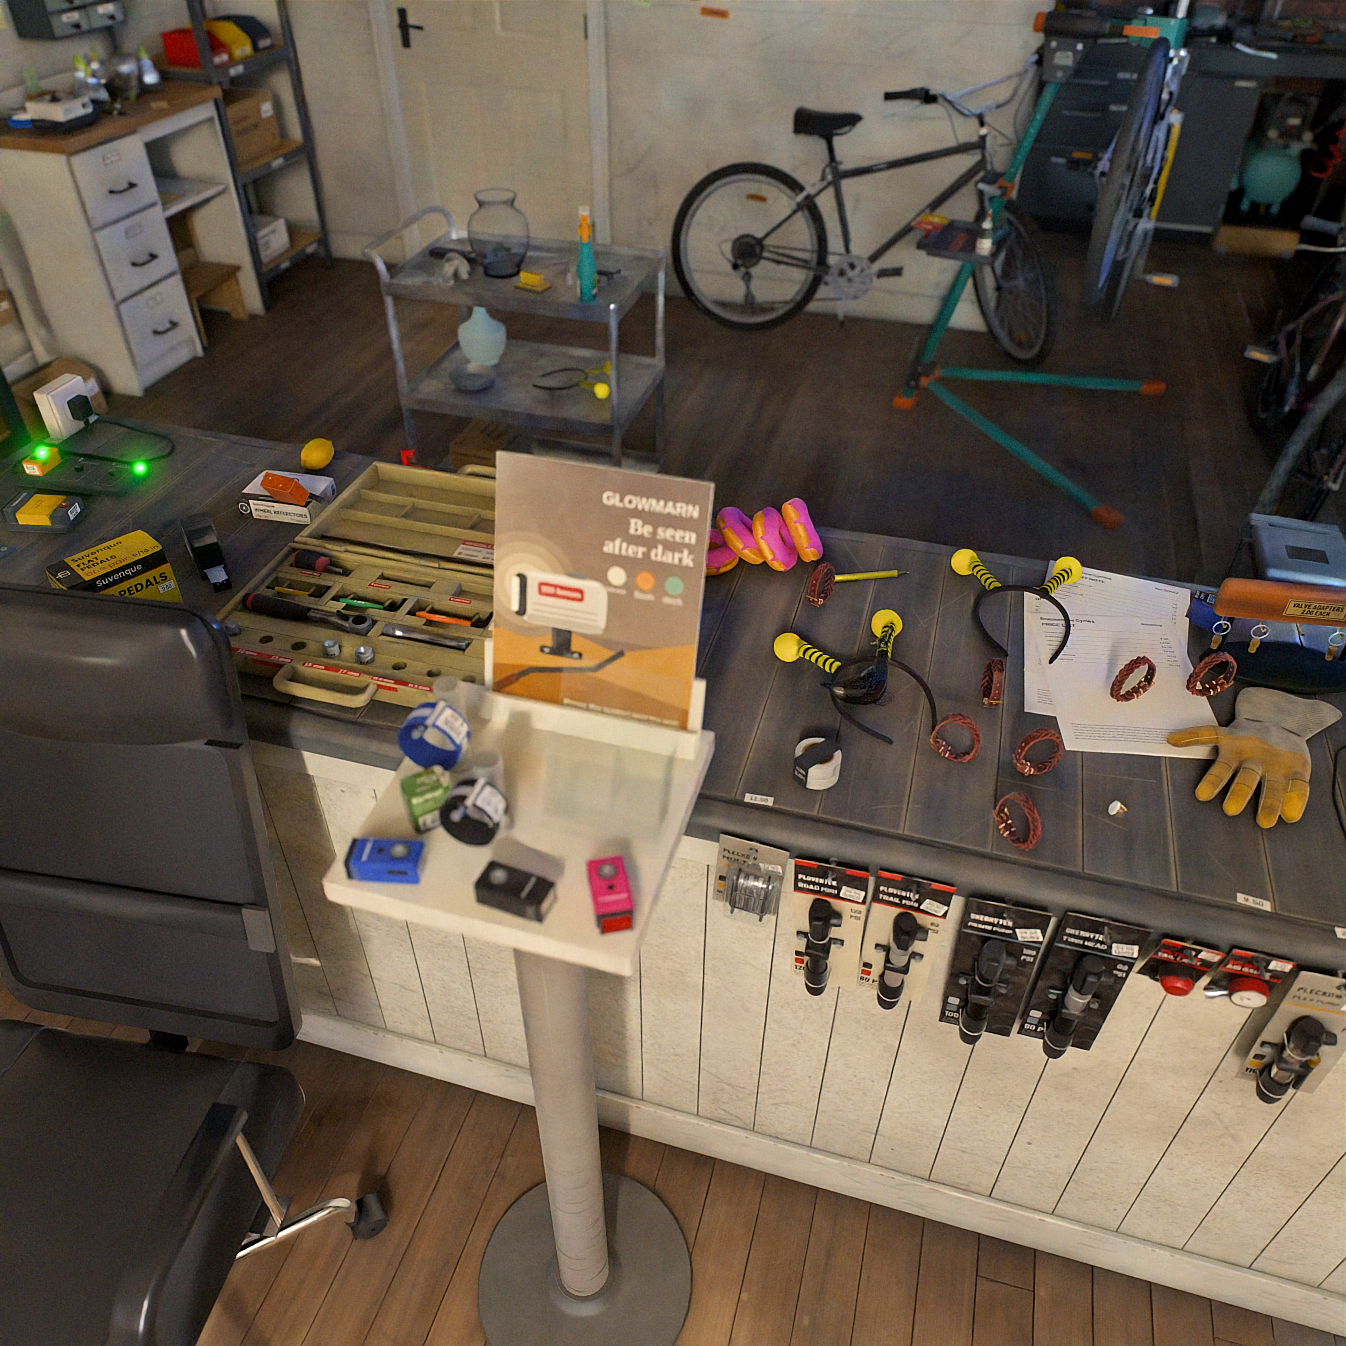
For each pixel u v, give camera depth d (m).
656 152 4.564
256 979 1.441
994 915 1.217
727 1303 1.683
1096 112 5.199
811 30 4.127
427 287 2.774
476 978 1.733
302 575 1.615
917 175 4.338
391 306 2.863
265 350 4.433
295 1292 1.691
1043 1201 1.673
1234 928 1.168
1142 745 1.385
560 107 4.571
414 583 1.619
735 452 3.794
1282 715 1.392
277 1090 1.433
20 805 1.356
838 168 4.185
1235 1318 1.671
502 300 2.755
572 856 0.954
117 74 3.832
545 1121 1.325
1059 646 1.526
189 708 1.184
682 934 1.506
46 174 3.611
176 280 4.142
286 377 4.236
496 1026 1.812
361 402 4.074
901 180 4.366
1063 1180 1.621
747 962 1.503
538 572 1.021
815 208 4.270
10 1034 1.489
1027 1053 1.454
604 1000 1.667
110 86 4.027
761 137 4.413
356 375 4.259
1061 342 4.552
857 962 1.366
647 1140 1.883
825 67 4.192
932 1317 1.669
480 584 1.600
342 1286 1.698
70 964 1.493
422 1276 1.710
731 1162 1.854
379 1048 1.955
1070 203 5.474
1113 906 1.192
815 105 4.284
